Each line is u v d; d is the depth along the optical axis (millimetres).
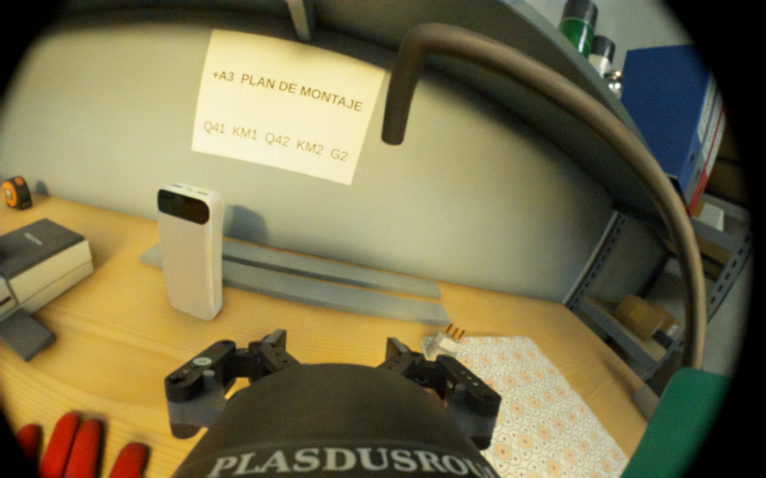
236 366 111
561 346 414
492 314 461
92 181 309
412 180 416
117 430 103
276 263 374
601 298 792
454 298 478
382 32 255
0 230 153
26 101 181
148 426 120
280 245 441
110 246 266
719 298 230
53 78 189
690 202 240
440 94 348
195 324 227
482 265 533
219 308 248
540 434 206
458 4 151
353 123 358
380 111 354
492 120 377
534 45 160
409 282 457
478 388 87
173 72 266
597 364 378
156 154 322
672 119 200
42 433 63
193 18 231
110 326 171
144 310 210
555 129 332
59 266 155
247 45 273
